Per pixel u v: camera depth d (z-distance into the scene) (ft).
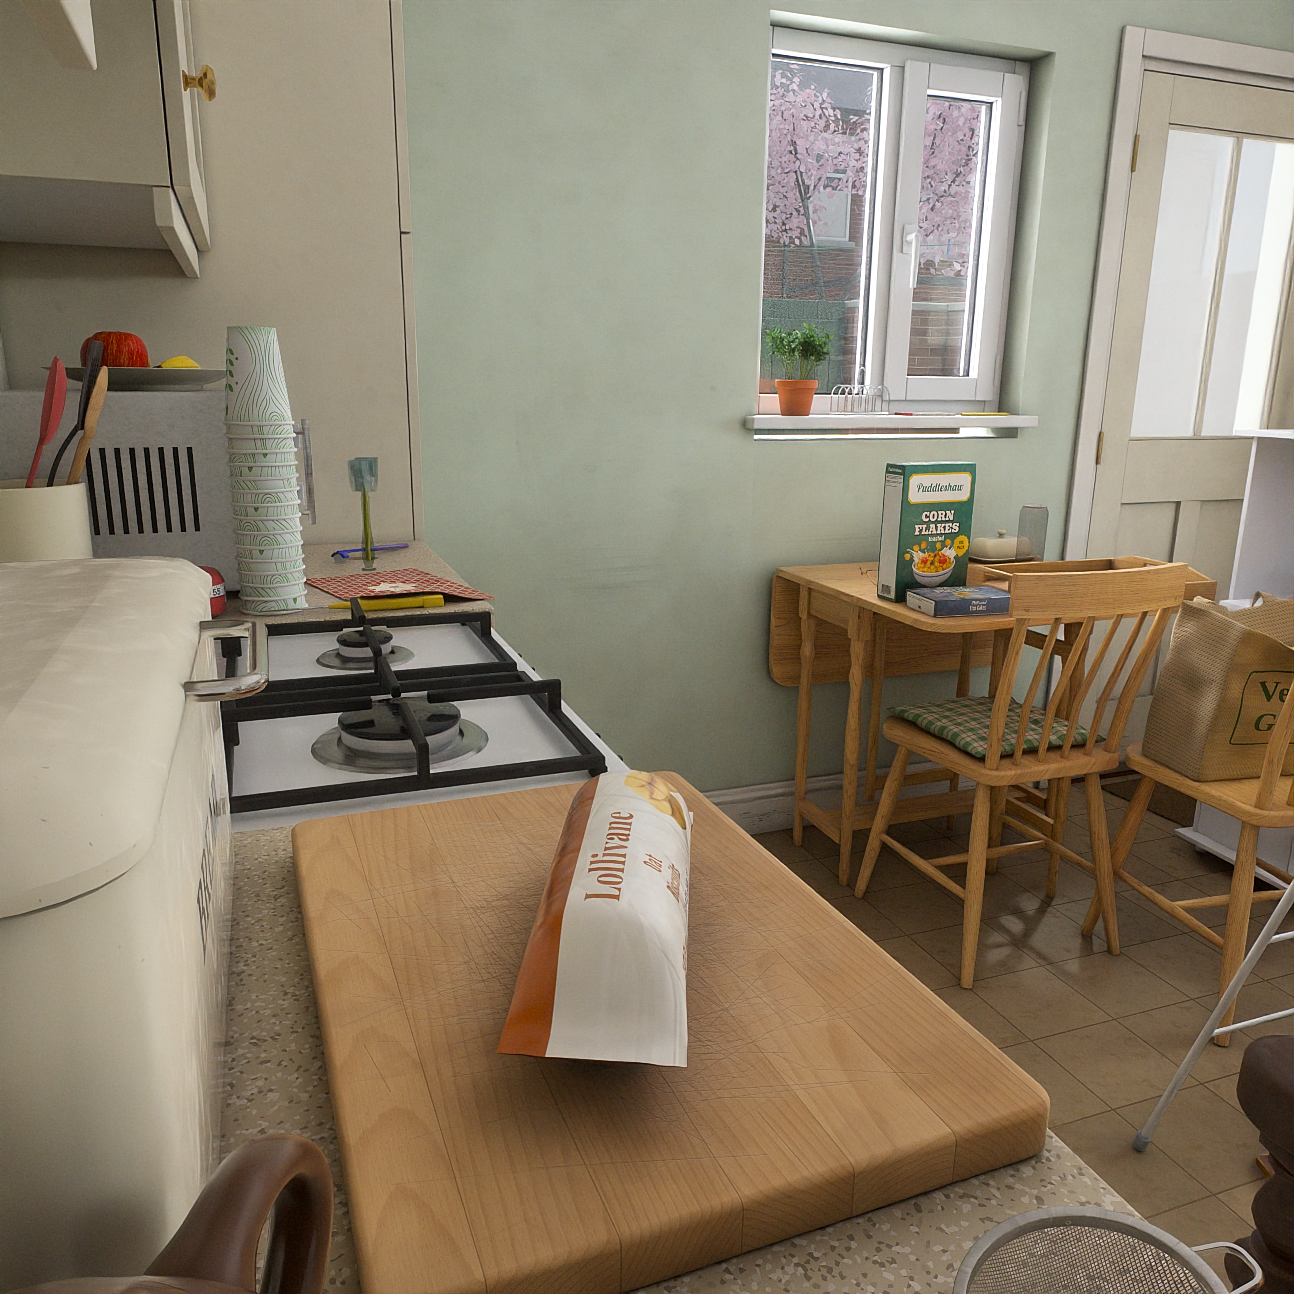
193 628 1.442
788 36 7.902
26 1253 0.777
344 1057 1.304
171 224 3.522
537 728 2.869
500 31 6.936
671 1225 1.053
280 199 5.357
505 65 6.997
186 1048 0.987
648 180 7.516
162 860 0.922
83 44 1.604
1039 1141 1.238
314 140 5.347
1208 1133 5.529
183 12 4.824
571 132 7.250
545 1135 1.173
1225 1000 4.808
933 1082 1.269
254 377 3.851
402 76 5.423
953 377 9.057
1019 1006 6.644
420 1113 1.206
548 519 7.862
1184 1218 4.961
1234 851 8.472
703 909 1.680
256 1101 1.329
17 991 0.732
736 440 8.249
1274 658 6.210
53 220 4.291
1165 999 6.737
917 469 6.928
